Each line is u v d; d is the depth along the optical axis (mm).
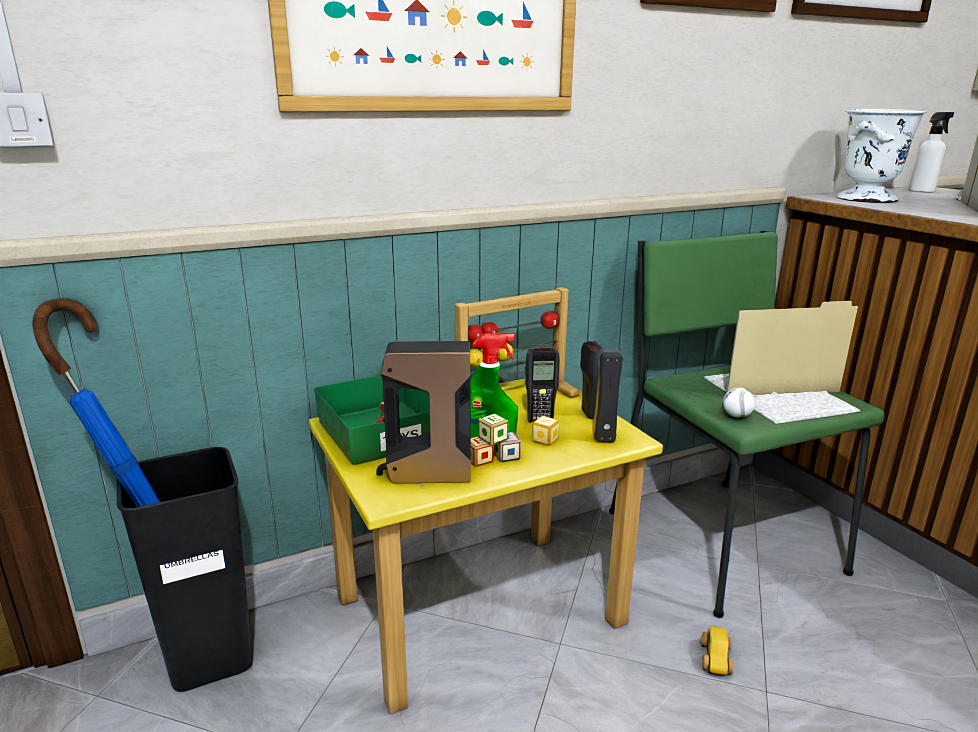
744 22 1813
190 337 1459
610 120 1735
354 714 1451
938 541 1854
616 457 1452
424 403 1576
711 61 1809
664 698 1494
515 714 1454
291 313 1537
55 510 1458
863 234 1903
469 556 1945
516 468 1401
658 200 1862
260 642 1638
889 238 1828
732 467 1611
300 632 1669
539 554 1956
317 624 1694
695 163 1898
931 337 1782
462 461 1330
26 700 1481
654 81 1753
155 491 1487
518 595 1796
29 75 1200
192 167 1359
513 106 1590
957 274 1689
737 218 2025
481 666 1574
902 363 1851
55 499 1450
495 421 1394
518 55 1565
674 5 1700
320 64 1390
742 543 2011
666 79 1767
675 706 1475
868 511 2044
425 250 1627
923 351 1807
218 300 1459
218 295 1455
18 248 1262
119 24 1231
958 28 2172
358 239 1547
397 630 1379
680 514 2147
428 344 1287
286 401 1602
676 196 1891
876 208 1849
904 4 2027
